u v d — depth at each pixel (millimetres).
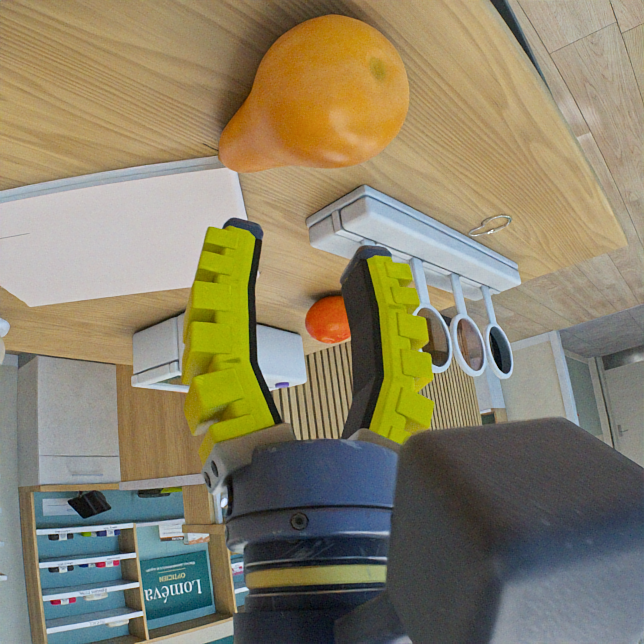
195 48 217
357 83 184
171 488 1908
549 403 4257
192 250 393
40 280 402
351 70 182
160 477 1793
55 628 2495
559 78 1284
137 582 3011
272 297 543
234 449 126
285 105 189
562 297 3379
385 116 198
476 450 50
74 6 180
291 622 103
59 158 274
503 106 282
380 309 172
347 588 111
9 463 2860
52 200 297
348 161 209
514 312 3586
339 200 365
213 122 270
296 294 544
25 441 2822
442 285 497
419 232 386
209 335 143
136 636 2980
